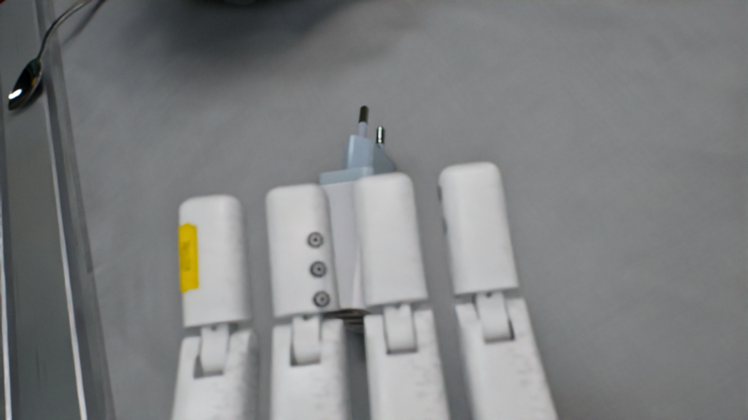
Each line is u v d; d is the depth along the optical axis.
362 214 0.118
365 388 0.216
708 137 0.196
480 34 0.255
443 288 0.217
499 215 0.116
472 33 0.257
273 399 0.106
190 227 0.118
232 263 0.117
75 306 0.310
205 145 0.306
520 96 0.234
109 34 0.391
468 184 0.117
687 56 0.210
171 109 0.331
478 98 0.242
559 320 0.195
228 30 0.335
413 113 0.254
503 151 0.228
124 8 0.396
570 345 0.190
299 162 0.273
